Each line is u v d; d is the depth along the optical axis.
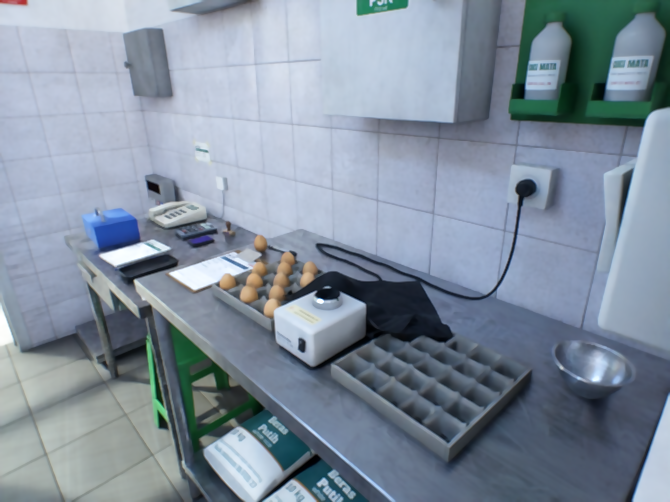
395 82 0.924
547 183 0.851
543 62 0.762
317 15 1.239
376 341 0.819
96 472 1.565
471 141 0.993
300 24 1.300
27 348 2.298
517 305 1.016
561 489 0.547
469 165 1.011
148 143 2.468
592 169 0.822
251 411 1.845
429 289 1.077
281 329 0.822
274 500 1.200
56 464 1.601
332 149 1.343
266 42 1.442
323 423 0.659
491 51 0.880
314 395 0.719
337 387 0.737
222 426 1.766
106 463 1.602
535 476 0.566
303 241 1.416
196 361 1.490
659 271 0.148
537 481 0.559
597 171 0.817
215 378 1.941
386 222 1.257
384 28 0.908
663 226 0.143
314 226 1.518
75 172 2.250
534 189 0.862
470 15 0.797
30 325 2.285
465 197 1.042
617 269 0.157
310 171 1.452
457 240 1.092
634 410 0.675
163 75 2.014
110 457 1.627
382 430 0.644
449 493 0.544
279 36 1.385
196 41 1.774
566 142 0.843
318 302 0.821
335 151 1.336
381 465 0.586
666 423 0.116
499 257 1.017
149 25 2.063
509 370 0.753
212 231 1.822
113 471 1.568
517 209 0.953
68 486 1.512
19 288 2.206
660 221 0.144
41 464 1.602
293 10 1.306
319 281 1.032
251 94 1.586
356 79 1.002
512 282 1.010
